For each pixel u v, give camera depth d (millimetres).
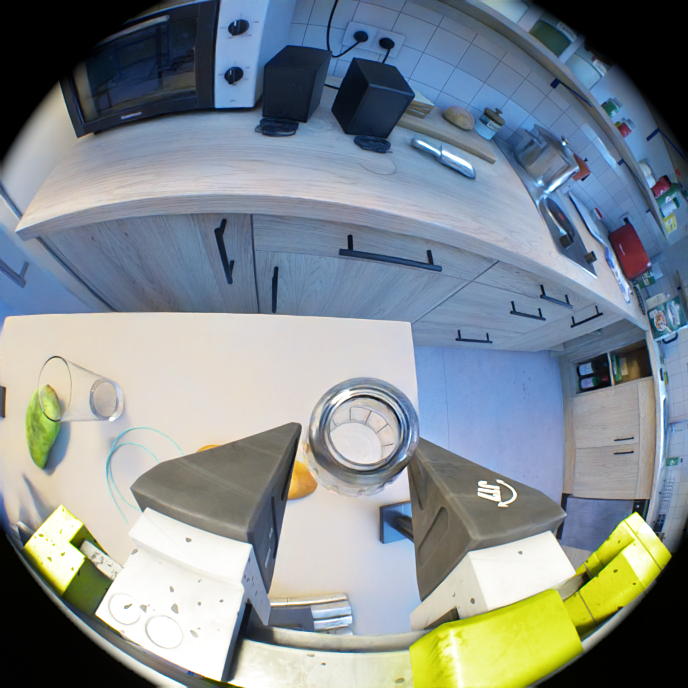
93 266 396
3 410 146
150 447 258
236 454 59
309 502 296
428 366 1324
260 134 319
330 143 347
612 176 558
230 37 161
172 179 258
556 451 1452
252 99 300
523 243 414
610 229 890
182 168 266
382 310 769
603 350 1215
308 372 344
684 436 575
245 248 452
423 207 351
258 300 720
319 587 258
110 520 201
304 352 349
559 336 1070
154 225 341
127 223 315
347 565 279
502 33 210
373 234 434
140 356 285
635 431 853
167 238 383
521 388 1480
